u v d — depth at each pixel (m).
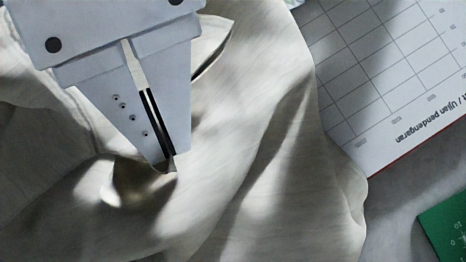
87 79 0.340
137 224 0.372
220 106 0.408
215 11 0.418
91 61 0.336
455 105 0.433
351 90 0.434
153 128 0.368
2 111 0.408
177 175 0.386
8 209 0.397
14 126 0.400
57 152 0.397
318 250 0.400
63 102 0.382
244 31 0.417
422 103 0.433
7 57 0.394
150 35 0.336
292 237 0.398
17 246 0.412
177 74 0.353
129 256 0.374
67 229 0.389
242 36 0.417
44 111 0.397
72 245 0.386
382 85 0.434
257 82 0.403
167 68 0.350
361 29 0.437
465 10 0.438
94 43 0.320
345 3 0.438
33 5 0.305
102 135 0.391
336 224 0.403
